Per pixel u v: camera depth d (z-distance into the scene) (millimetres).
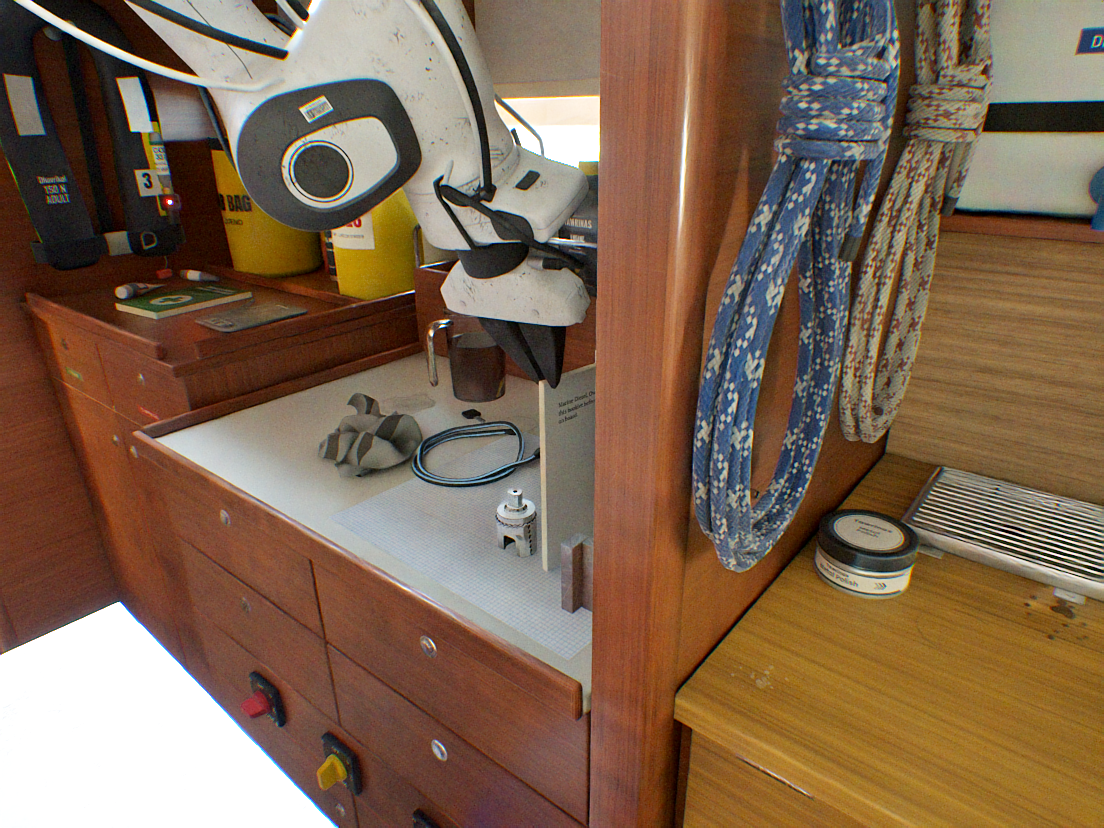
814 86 368
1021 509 801
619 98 365
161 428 1073
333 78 421
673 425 422
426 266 1395
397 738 854
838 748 509
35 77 1385
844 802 482
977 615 640
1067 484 822
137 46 1562
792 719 534
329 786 963
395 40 418
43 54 1439
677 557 476
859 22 397
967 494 834
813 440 538
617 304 407
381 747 892
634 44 350
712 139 374
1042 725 525
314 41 416
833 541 668
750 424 422
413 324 1450
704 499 449
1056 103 634
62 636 649
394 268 1436
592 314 1138
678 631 510
